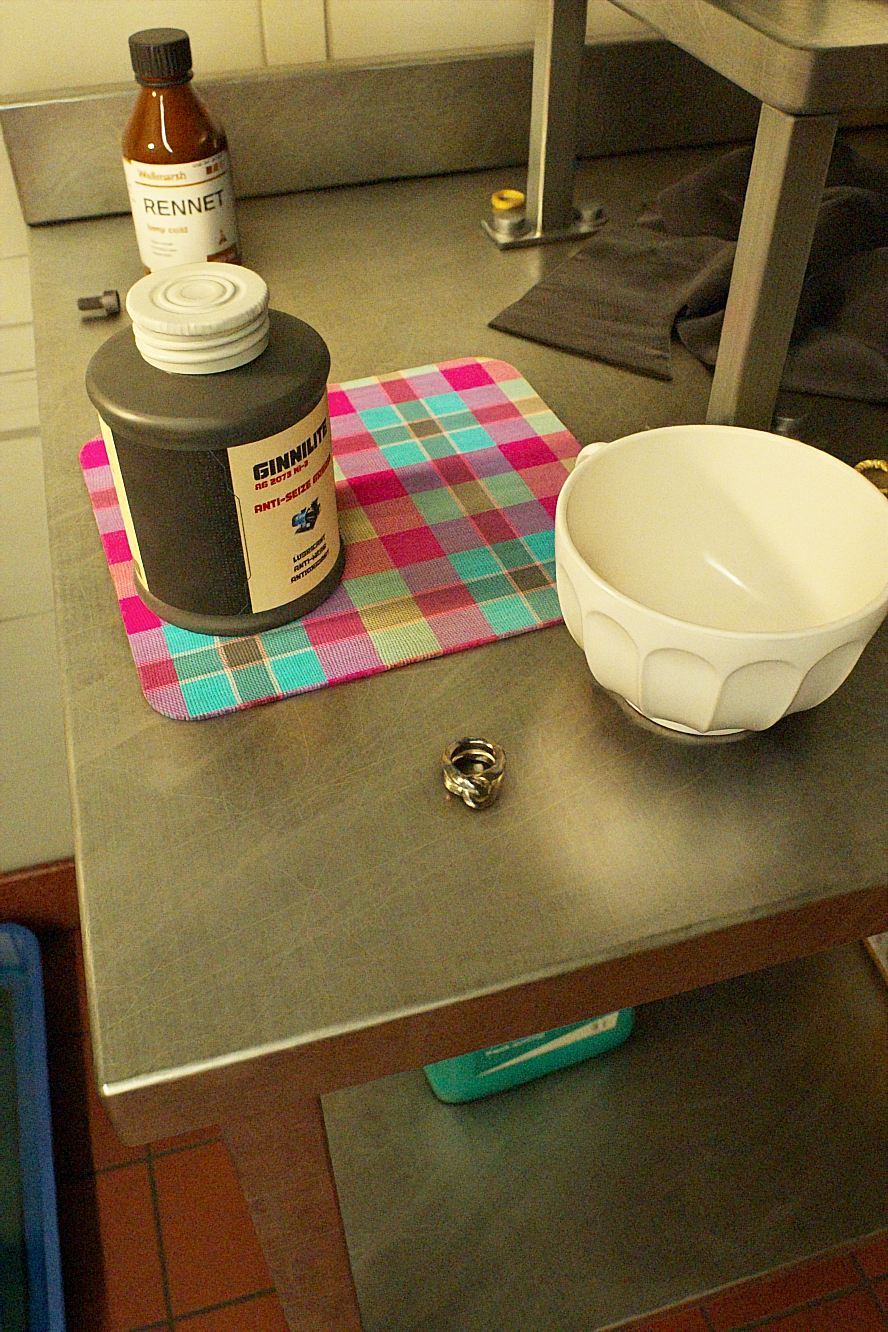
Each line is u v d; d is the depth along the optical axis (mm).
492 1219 882
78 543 500
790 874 372
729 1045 986
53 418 574
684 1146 922
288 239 726
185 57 603
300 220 748
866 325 603
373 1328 826
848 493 411
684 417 547
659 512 446
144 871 374
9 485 911
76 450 553
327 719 423
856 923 386
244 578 434
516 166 815
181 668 440
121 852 380
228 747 413
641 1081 963
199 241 654
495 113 783
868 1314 1007
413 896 367
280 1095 349
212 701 427
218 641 451
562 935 356
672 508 446
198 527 415
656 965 363
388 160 784
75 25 704
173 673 438
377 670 440
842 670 376
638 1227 877
